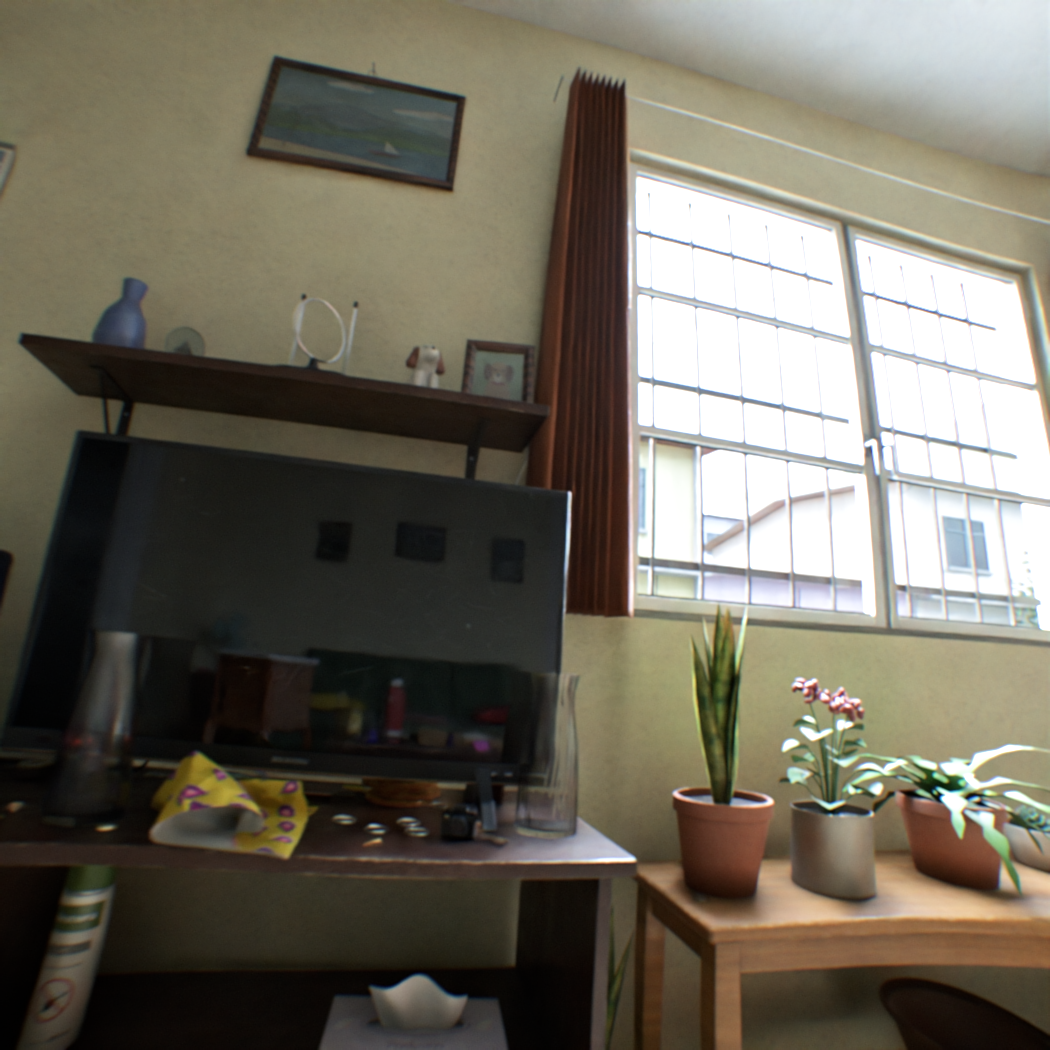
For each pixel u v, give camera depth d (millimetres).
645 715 1151
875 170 1688
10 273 1084
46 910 785
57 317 1085
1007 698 1348
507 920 1011
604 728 1128
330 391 991
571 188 1327
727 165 1550
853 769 1218
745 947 778
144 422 1077
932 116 1687
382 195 1297
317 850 602
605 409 1209
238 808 660
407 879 994
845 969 1115
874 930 790
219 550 810
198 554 803
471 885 1013
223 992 804
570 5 1476
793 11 1446
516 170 1391
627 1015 1013
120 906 894
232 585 803
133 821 624
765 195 1596
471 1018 702
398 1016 677
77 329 1088
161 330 1123
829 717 1234
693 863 888
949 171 1767
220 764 747
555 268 1251
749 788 1160
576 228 1266
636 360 1363
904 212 1672
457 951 982
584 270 1280
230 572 807
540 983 813
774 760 1185
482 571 882
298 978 856
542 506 924
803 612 1307
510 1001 841
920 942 832
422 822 758
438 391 999
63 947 699
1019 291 1744
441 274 1279
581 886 717
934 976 1150
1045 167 1830
